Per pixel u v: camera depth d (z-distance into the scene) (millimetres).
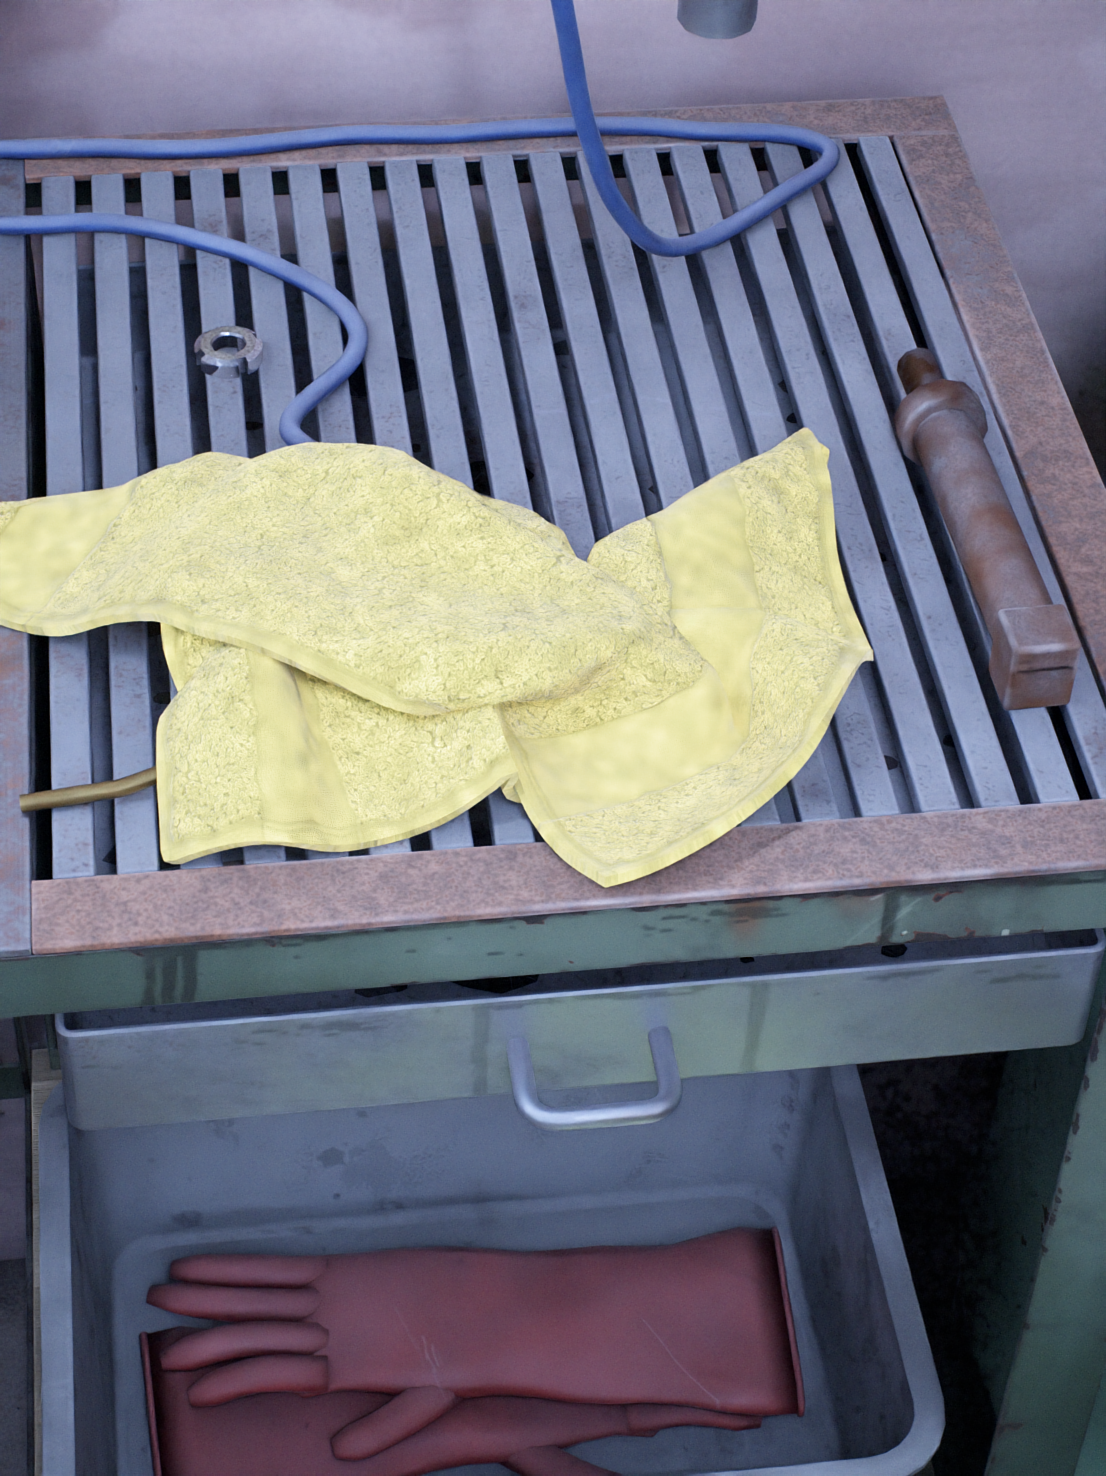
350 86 1313
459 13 1295
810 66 1338
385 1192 1599
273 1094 1021
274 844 967
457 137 1277
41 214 1339
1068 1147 1102
